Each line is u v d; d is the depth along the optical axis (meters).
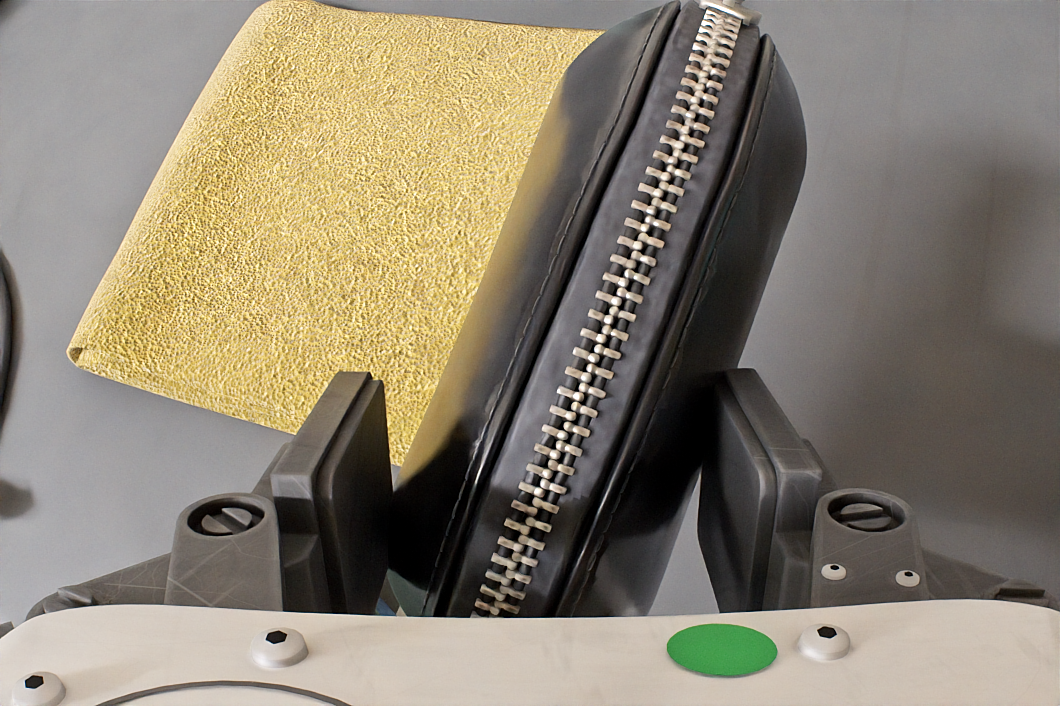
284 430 0.223
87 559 0.214
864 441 0.207
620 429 0.110
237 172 0.252
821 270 0.228
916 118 0.246
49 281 0.255
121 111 0.283
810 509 0.097
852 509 0.092
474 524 0.112
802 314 0.223
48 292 0.253
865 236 0.231
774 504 0.099
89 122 0.283
